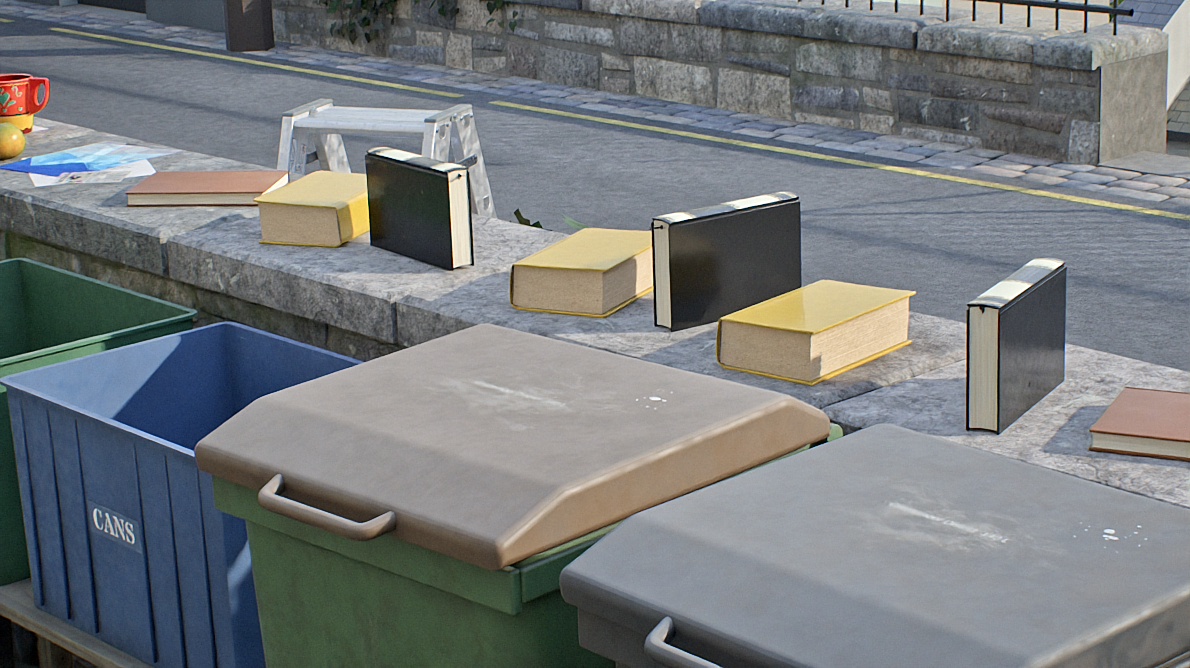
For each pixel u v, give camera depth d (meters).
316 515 2.366
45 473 3.313
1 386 3.449
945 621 1.938
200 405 3.583
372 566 2.436
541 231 3.706
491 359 2.699
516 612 2.271
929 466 2.288
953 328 3.085
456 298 3.323
